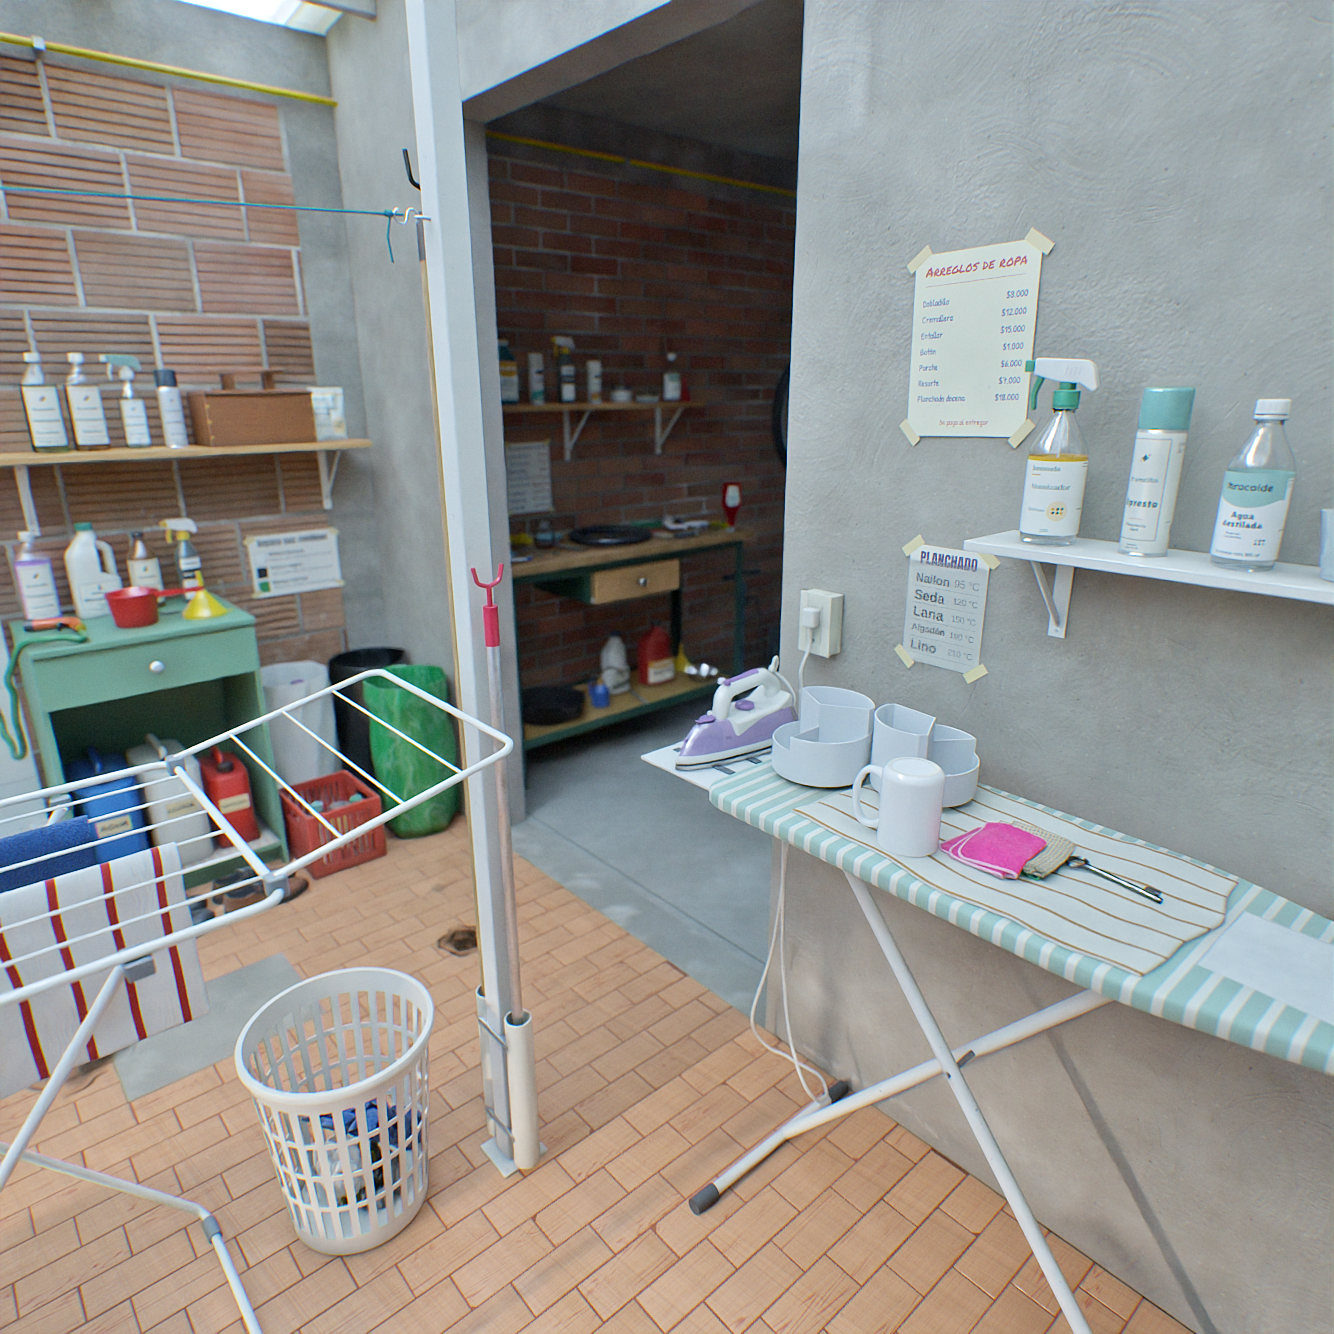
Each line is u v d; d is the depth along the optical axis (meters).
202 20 2.554
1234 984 0.966
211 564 2.905
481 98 2.264
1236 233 1.096
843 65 1.453
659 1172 1.744
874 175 1.450
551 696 3.783
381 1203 1.652
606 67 2.049
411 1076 1.533
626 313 3.758
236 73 2.638
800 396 1.657
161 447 2.668
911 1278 1.534
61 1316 1.480
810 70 1.501
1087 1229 1.559
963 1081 1.344
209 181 2.656
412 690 1.500
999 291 1.331
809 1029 2.010
